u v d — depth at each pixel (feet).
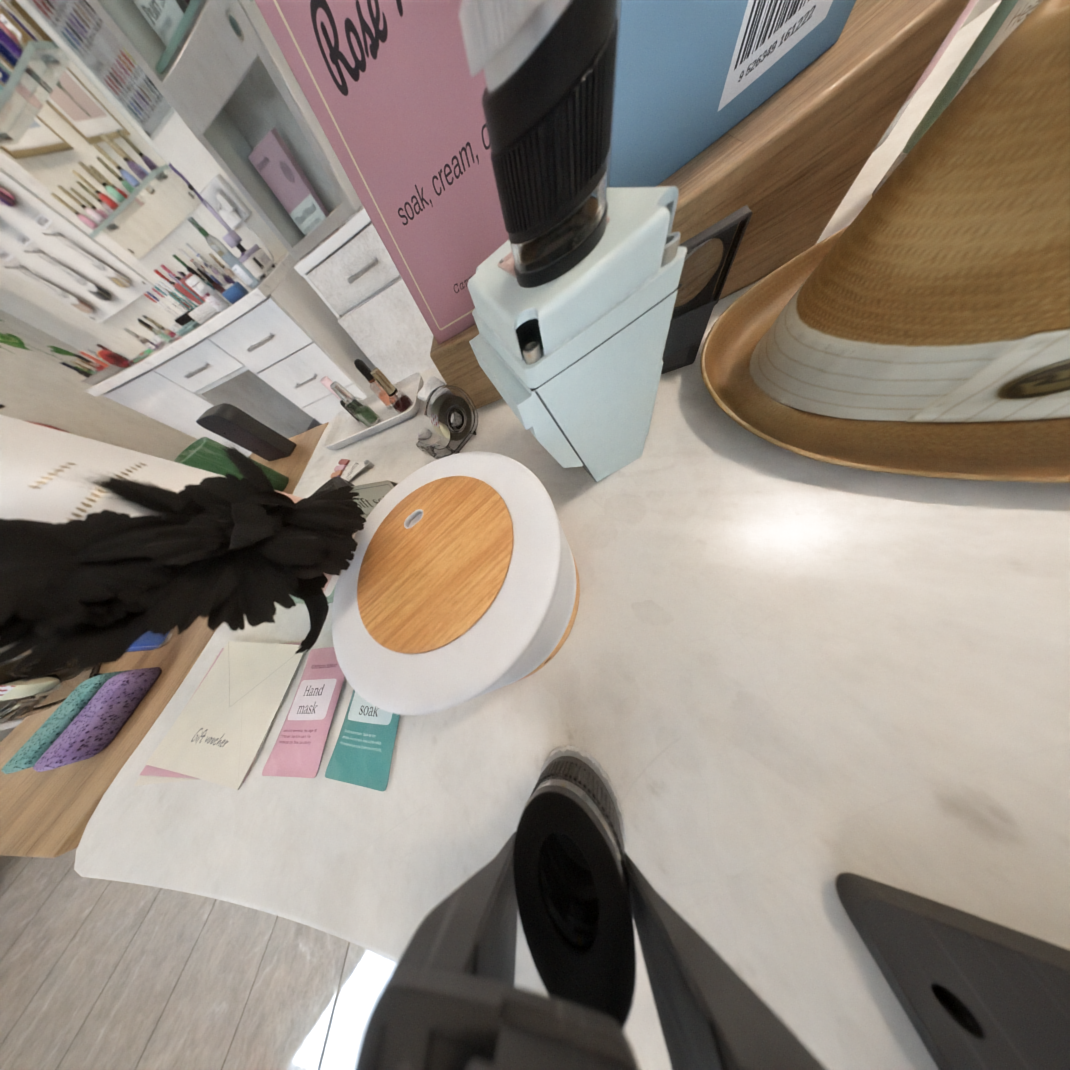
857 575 0.492
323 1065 2.334
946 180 0.466
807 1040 0.367
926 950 0.346
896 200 0.499
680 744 0.474
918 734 0.411
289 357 4.538
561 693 0.573
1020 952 0.337
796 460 0.606
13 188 4.388
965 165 0.456
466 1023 0.206
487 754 0.579
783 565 0.530
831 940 0.378
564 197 0.338
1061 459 0.483
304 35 0.593
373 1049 0.210
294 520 0.425
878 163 0.897
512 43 0.284
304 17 0.584
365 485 0.890
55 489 0.364
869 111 0.683
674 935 0.276
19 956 3.807
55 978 3.509
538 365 0.424
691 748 0.468
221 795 0.811
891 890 0.372
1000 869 0.369
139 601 0.324
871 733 0.420
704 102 0.729
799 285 0.797
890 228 0.500
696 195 0.723
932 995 0.339
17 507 0.351
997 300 0.450
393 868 0.567
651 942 0.310
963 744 0.400
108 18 2.950
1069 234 0.414
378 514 0.604
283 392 5.110
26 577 0.302
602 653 0.576
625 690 0.533
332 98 0.631
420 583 0.451
